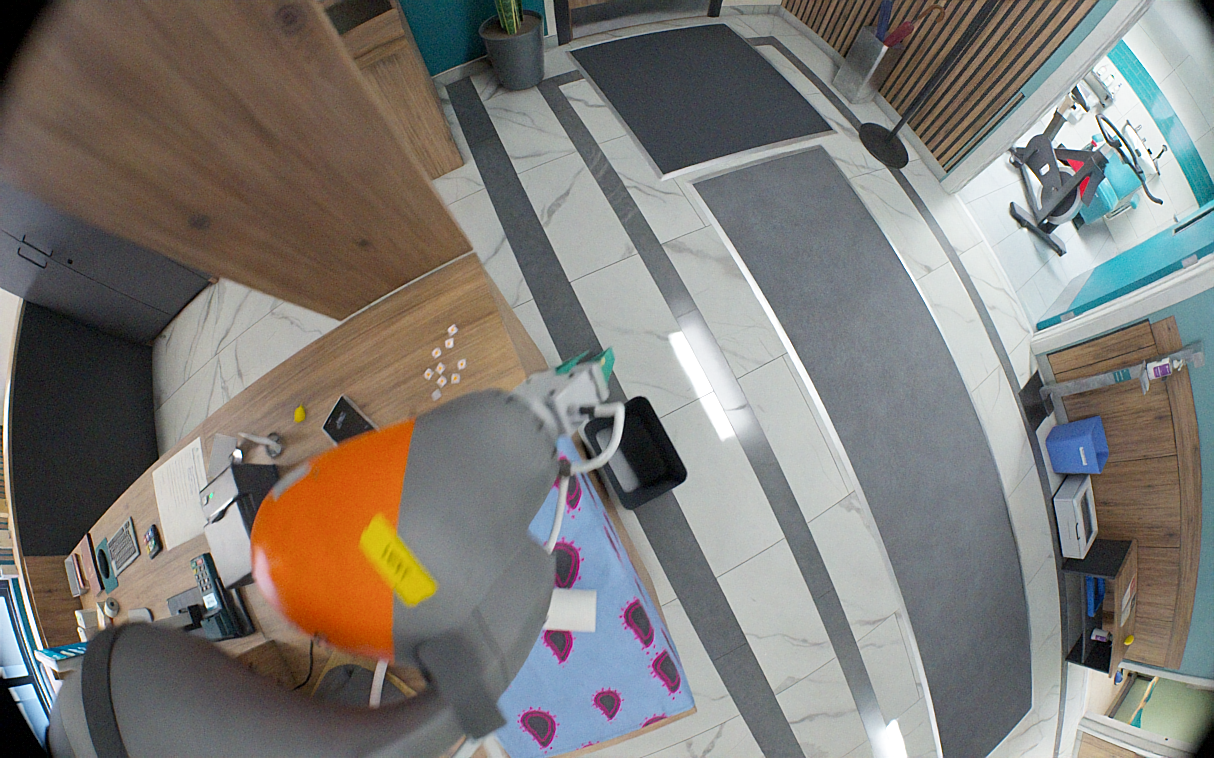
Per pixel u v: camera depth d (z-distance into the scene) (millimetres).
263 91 180
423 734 106
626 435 1326
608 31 1796
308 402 591
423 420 216
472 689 127
